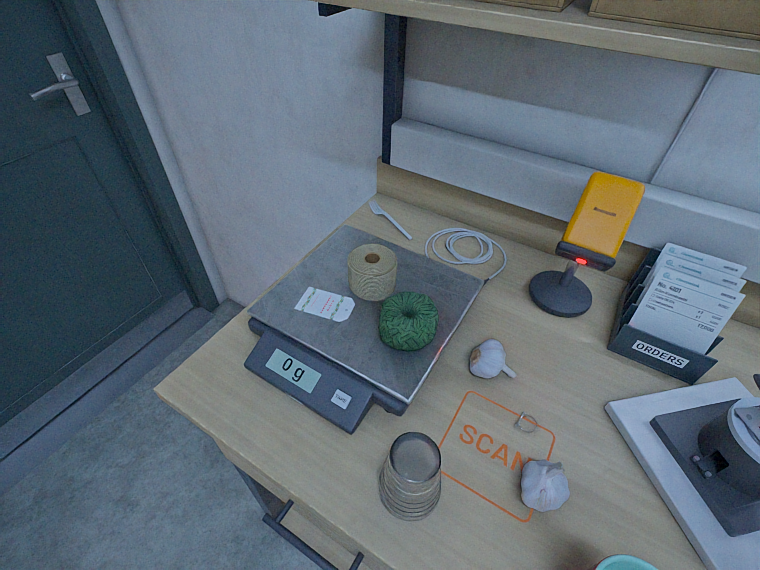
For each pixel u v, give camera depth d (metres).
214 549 1.217
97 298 1.457
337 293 0.671
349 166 0.998
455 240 0.846
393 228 0.874
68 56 1.110
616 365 0.635
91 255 1.378
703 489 0.480
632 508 0.491
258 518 1.276
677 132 0.602
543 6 0.428
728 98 0.549
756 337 0.678
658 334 0.617
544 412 0.578
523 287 0.753
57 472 1.366
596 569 0.349
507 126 0.731
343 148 0.972
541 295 0.720
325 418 0.554
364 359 0.581
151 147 1.322
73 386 1.510
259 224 1.384
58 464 1.384
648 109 0.604
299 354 0.593
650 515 0.486
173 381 0.606
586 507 0.492
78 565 1.184
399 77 0.760
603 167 0.687
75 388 1.520
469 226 0.882
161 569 1.180
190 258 1.642
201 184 1.428
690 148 0.606
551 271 0.765
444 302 0.660
